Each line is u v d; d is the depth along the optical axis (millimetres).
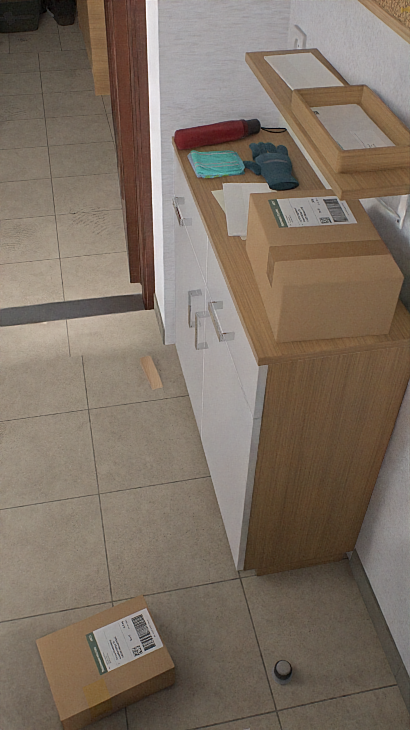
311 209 1306
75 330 2448
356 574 1748
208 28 1703
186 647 1631
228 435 1582
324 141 1171
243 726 1507
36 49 4421
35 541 1829
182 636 1650
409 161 1152
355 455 1466
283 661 1572
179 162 1735
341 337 1236
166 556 1805
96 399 2207
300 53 1529
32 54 4356
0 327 2452
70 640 1548
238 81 1811
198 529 1866
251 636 1654
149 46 1859
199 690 1561
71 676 1490
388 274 1161
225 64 1772
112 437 2094
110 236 2885
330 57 1506
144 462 2027
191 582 1753
